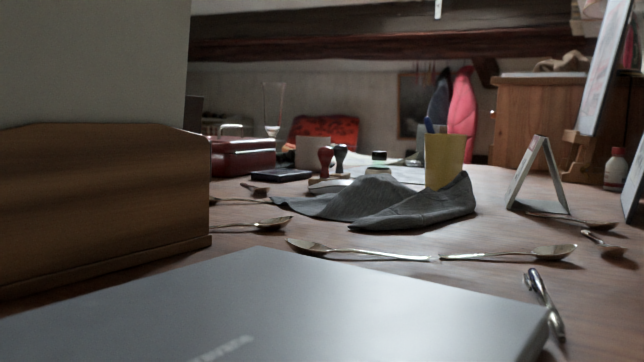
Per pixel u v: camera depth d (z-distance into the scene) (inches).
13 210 13.33
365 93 172.39
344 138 161.23
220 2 152.15
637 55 60.96
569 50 120.79
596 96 46.54
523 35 124.60
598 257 20.38
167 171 17.58
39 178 13.83
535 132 59.09
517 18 119.53
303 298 11.97
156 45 16.69
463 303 12.05
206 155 19.10
